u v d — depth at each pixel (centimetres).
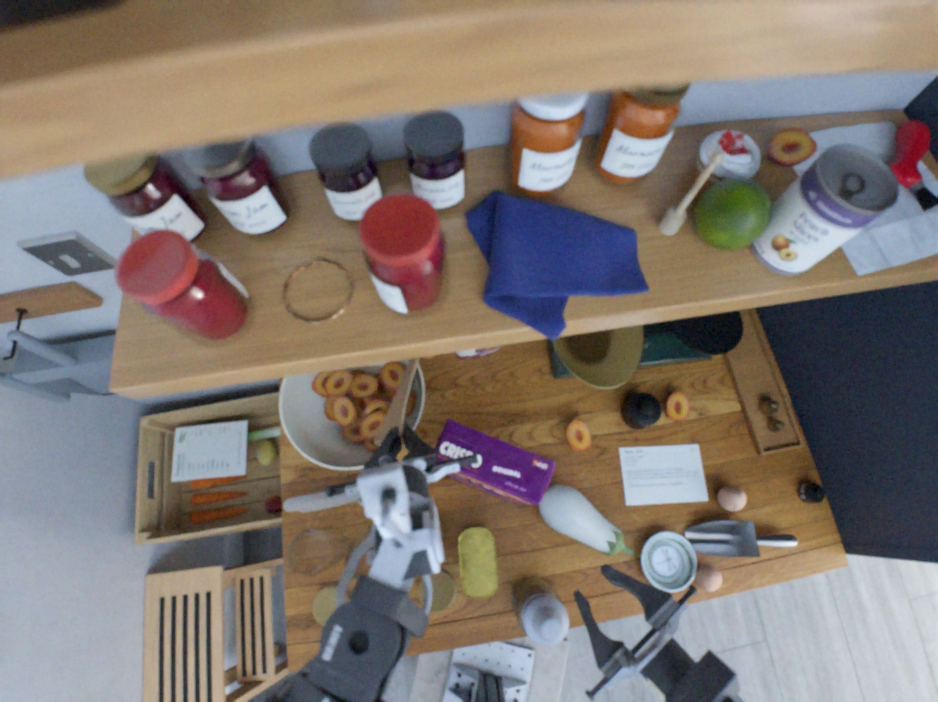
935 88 48.3
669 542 72.9
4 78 13.5
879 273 44.2
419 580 72.4
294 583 72.3
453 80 16.2
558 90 17.3
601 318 42.9
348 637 33.7
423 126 40.5
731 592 70.8
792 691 138.5
